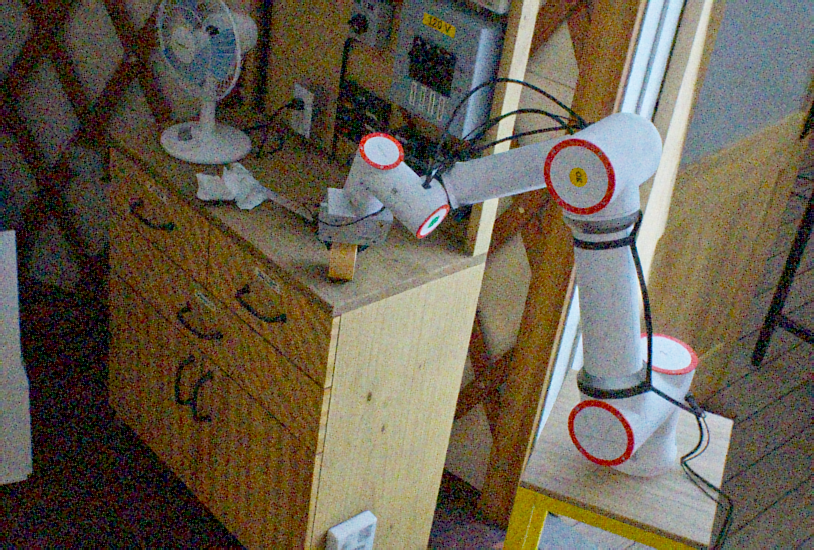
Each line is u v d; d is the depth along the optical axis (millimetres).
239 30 2510
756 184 3069
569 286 2571
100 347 3406
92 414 3140
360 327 2229
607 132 1644
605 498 1878
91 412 3146
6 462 2768
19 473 2804
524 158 1884
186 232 2493
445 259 2352
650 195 2524
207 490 2752
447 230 2455
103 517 2814
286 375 2339
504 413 2843
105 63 3192
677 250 2844
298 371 2300
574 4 2377
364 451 2452
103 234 3484
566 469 1928
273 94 2805
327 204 2072
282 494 2488
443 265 2329
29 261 3651
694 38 2333
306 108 2635
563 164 1643
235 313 2436
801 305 4224
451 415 2629
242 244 2324
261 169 2586
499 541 2936
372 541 2584
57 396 3185
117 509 2844
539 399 2739
